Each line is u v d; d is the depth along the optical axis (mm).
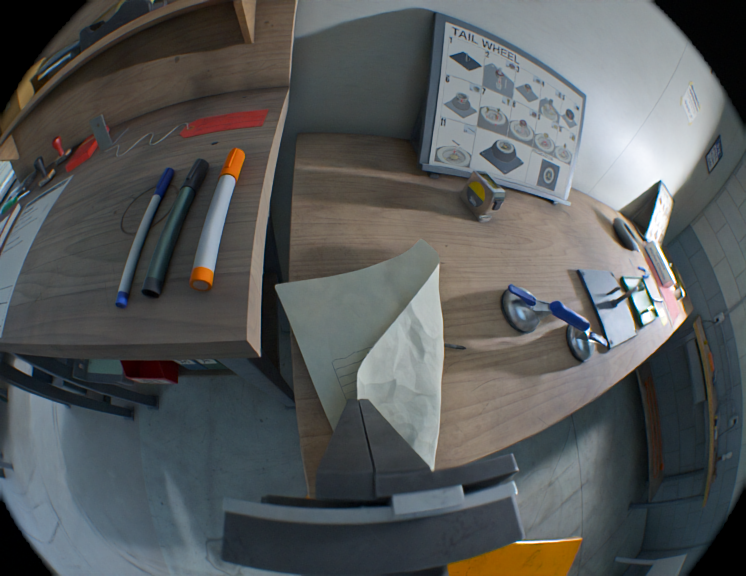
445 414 255
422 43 296
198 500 722
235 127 236
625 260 548
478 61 295
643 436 1217
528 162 438
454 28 249
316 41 276
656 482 794
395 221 368
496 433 253
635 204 720
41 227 121
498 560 149
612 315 384
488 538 52
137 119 245
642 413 1326
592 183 636
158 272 130
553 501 945
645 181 572
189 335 129
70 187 157
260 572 619
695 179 427
